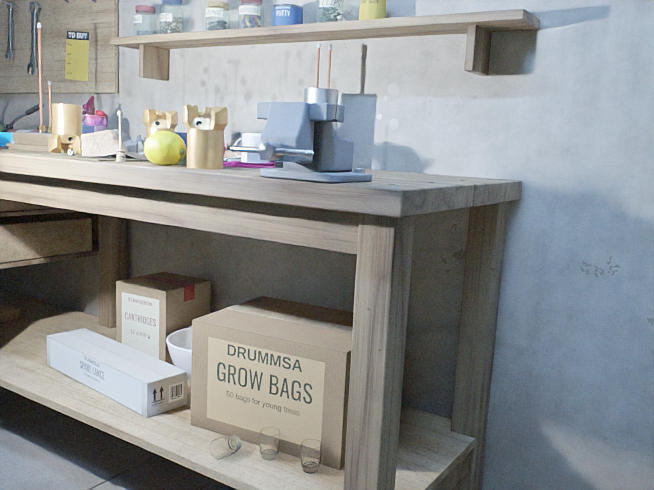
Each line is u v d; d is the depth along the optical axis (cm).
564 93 142.7
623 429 143.6
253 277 198.8
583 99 140.6
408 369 172.0
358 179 107.5
